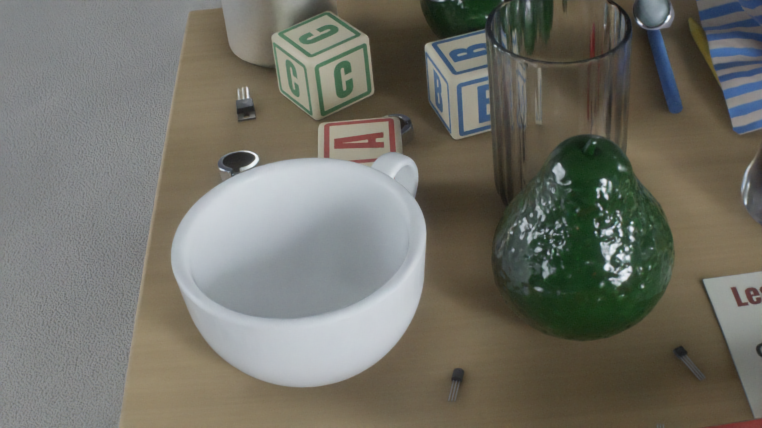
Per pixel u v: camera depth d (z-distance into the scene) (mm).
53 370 1240
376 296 475
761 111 633
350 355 486
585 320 496
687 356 520
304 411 517
